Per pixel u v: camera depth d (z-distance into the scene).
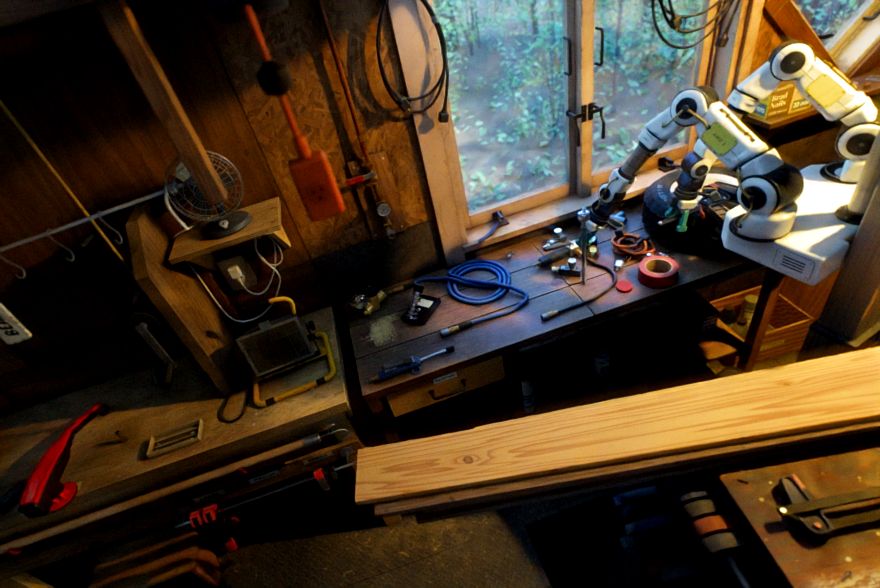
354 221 1.641
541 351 2.088
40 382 1.703
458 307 1.654
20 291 1.494
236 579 1.985
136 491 1.478
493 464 1.094
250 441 1.431
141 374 1.750
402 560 1.899
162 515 1.577
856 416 1.000
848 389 1.048
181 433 1.463
